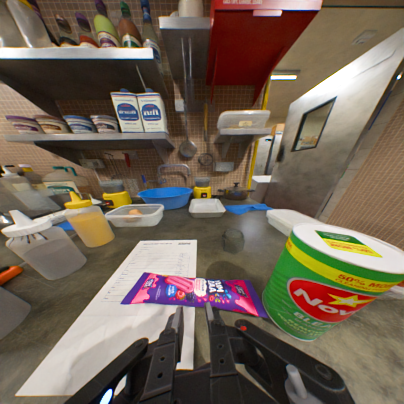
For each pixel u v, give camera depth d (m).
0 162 0.712
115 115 0.621
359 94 0.832
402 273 0.067
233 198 0.707
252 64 0.463
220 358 0.056
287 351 0.060
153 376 0.052
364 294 0.080
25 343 0.136
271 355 0.061
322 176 1.101
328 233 0.109
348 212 0.959
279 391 0.056
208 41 0.417
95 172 0.708
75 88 0.501
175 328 0.089
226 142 0.653
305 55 1.328
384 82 0.722
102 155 0.713
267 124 3.028
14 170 0.737
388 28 1.082
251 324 0.082
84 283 0.208
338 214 1.027
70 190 0.659
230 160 0.753
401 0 0.546
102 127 0.472
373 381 0.108
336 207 1.039
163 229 0.389
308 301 0.104
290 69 1.514
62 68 0.403
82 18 0.420
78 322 0.152
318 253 0.088
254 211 0.530
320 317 0.104
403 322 0.147
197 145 0.704
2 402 0.101
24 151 0.688
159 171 0.716
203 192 0.698
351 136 0.885
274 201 1.800
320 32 1.102
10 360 0.124
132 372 0.066
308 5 0.303
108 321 0.153
